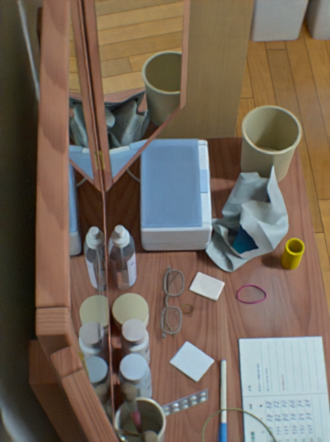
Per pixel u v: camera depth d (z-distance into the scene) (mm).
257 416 1251
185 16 1073
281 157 1384
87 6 831
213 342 1317
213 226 1400
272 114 1428
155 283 1368
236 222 1369
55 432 913
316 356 1305
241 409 1261
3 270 645
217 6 1251
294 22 2584
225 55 1365
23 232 775
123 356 1254
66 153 553
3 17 702
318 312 1351
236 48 1350
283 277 1382
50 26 612
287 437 1234
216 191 1465
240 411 1259
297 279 1381
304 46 2662
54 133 559
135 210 1439
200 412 1256
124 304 1297
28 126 855
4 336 627
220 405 1263
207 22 1284
